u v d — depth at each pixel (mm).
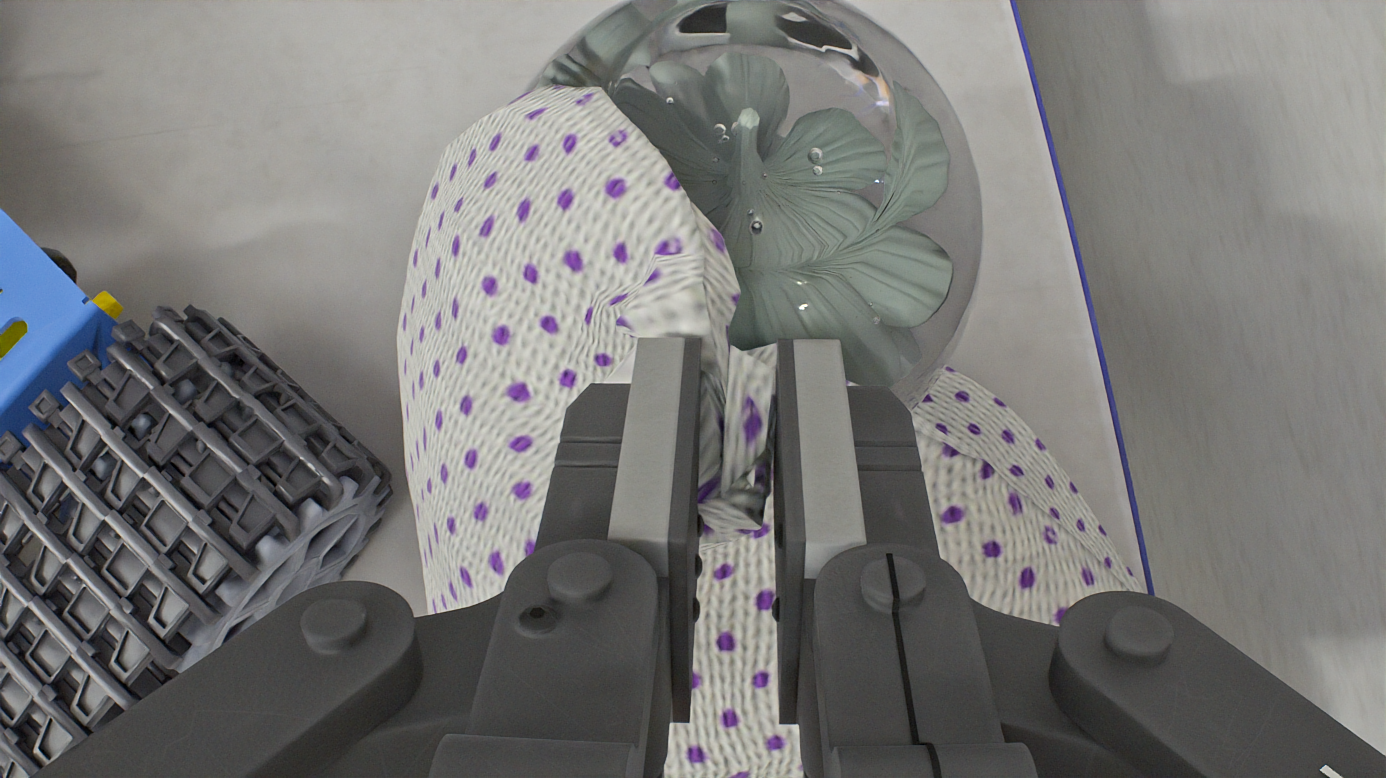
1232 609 311
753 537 149
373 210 237
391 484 223
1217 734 79
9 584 164
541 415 146
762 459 128
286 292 231
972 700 83
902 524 108
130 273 230
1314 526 269
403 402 182
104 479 173
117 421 173
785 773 155
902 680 85
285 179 237
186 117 239
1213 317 306
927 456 150
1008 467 211
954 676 85
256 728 81
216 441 174
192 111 239
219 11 246
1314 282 259
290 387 195
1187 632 88
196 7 245
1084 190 374
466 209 157
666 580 102
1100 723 84
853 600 92
